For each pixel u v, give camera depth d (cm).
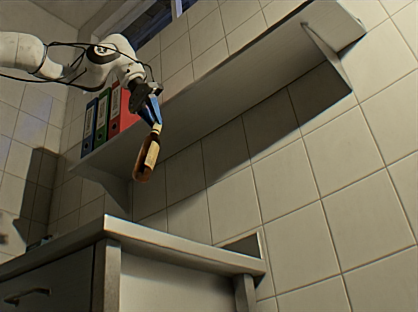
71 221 187.1
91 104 184.6
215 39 180.1
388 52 113.2
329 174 107.1
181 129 148.6
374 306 79.6
